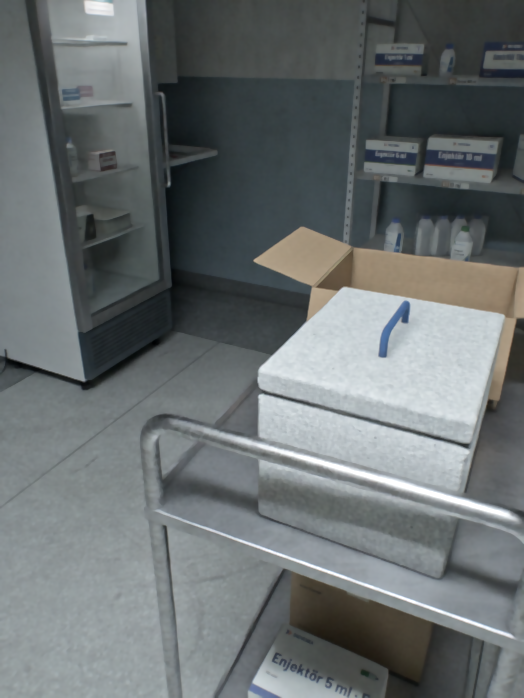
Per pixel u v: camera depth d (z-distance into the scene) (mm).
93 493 1942
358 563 672
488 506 544
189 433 662
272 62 2898
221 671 1380
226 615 1519
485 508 544
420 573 659
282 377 633
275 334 3079
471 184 2262
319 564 670
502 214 2683
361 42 2240
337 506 672
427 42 2543
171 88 3219
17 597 1565
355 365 651
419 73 2231
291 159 3058
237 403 967
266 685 1062
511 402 992
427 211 2838
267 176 3163
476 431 619
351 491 654
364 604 1169
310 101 2887
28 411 2390
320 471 603
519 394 1016
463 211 2759
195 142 3286
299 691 1053
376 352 680
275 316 3295
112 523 1817
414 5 2509
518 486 796
